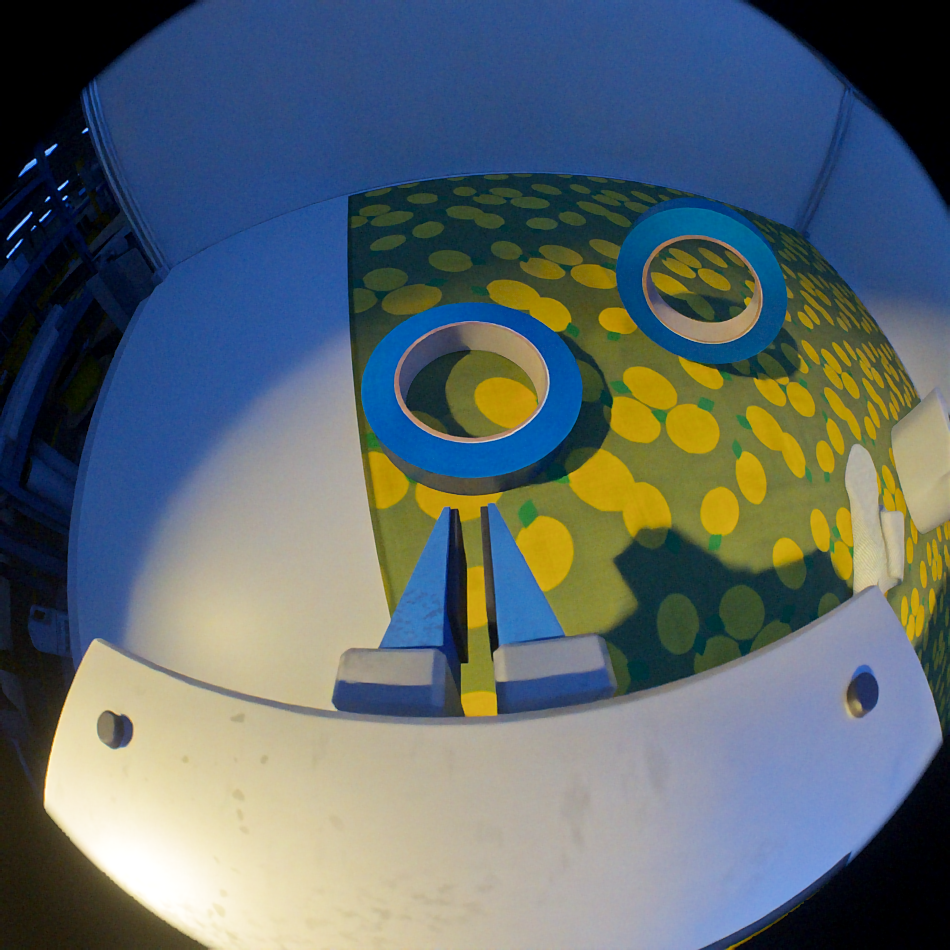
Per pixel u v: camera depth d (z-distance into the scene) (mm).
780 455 194
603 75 220
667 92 227
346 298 252
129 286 560
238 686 141
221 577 166
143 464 196
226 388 220
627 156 352
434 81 227
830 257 390
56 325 594
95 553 164
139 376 235
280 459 195
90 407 902
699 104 232
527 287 252
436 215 307
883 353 276
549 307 243
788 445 197
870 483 178
